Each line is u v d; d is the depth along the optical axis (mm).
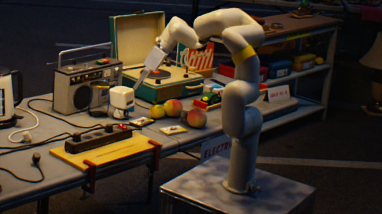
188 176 2560
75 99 2909
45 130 2712
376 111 5329
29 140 2574
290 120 4824
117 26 3324
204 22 2554
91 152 2483
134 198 3760
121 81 3103
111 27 3285
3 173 2298
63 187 2286
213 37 4444
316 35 6479
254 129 2392
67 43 7157
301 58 4844
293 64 4871
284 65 4685
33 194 2201
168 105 2927
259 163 4318
